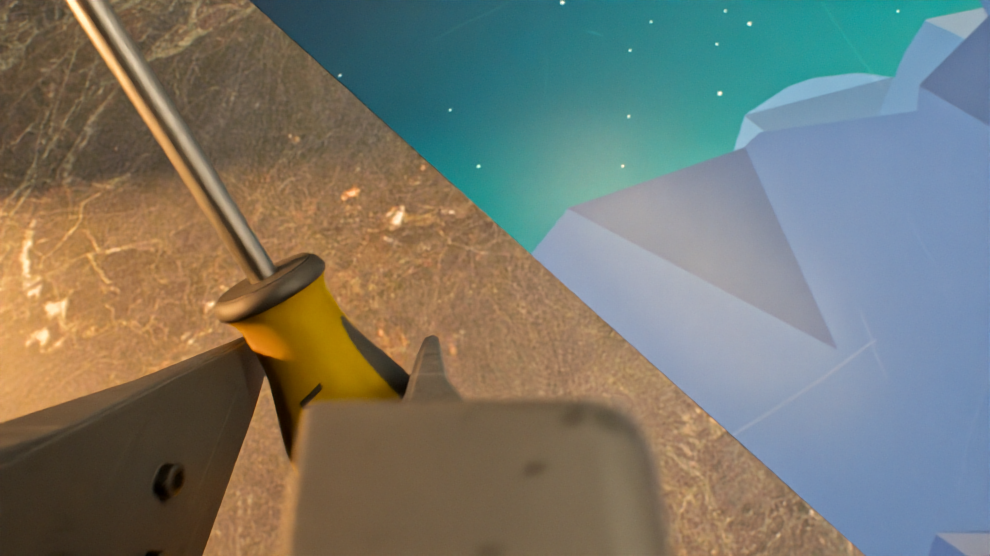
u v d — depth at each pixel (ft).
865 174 1.274
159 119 0.384
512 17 1.300
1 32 1.229
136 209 1.175
